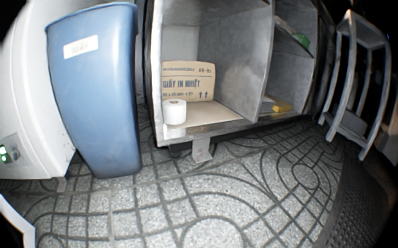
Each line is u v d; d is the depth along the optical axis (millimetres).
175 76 444
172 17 409
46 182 192
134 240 169
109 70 171
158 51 184
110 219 194
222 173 353
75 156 329
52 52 92
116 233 171
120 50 164
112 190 261
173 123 340
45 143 140
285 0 311
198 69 459
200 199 276
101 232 160
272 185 310
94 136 216
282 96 658
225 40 424
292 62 530
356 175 255
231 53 415
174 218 228
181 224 218
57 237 89
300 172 346
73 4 118
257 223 216
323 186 273
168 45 578
